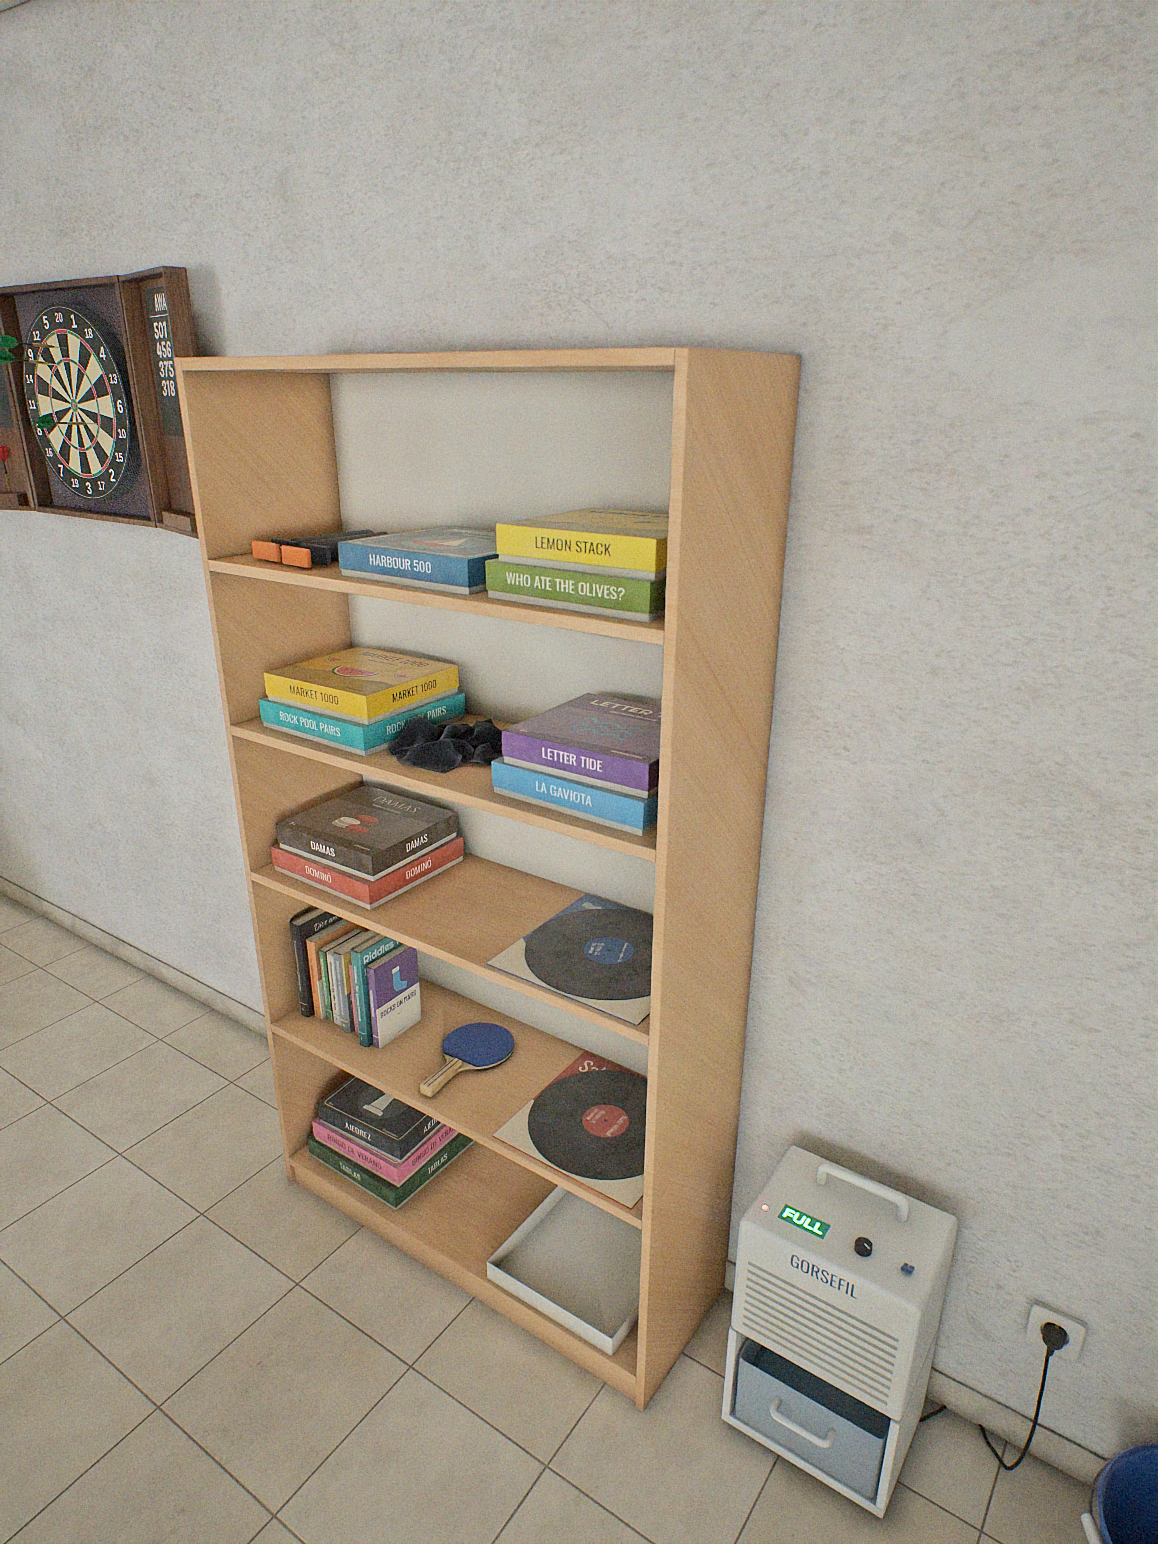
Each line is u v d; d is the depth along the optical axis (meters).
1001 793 1.428
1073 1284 1.605
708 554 1.294
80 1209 2.260
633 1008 1.575
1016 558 1.321
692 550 1.255
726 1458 1.740
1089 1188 1.537
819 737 1.567
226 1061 2.758
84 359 2.291
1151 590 1.242
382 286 1.791
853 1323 1.533
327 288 1.868
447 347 1.750
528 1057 2.060
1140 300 1.158
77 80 2.089
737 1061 1.828
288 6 1.722
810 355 1.394
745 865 1.646
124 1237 2.186
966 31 1.175
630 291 1.520
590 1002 1.590
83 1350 1.930
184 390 1.678
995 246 1.225
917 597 1.411
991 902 1.487
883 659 1.468
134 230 2.130
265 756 1.992
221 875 2.739
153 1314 2.005
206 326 2.092
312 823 1.982
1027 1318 1.675
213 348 2.101
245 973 2.828
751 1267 1.624
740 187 1.379
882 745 1.510
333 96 1.726
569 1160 1.778
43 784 3.202
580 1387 1.863
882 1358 1.521
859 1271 1.516
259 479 1.839
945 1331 1.783
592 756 1.461
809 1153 1.750
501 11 1.501
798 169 1.328
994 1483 1.703
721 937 1.627
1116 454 1.219
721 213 1.404
